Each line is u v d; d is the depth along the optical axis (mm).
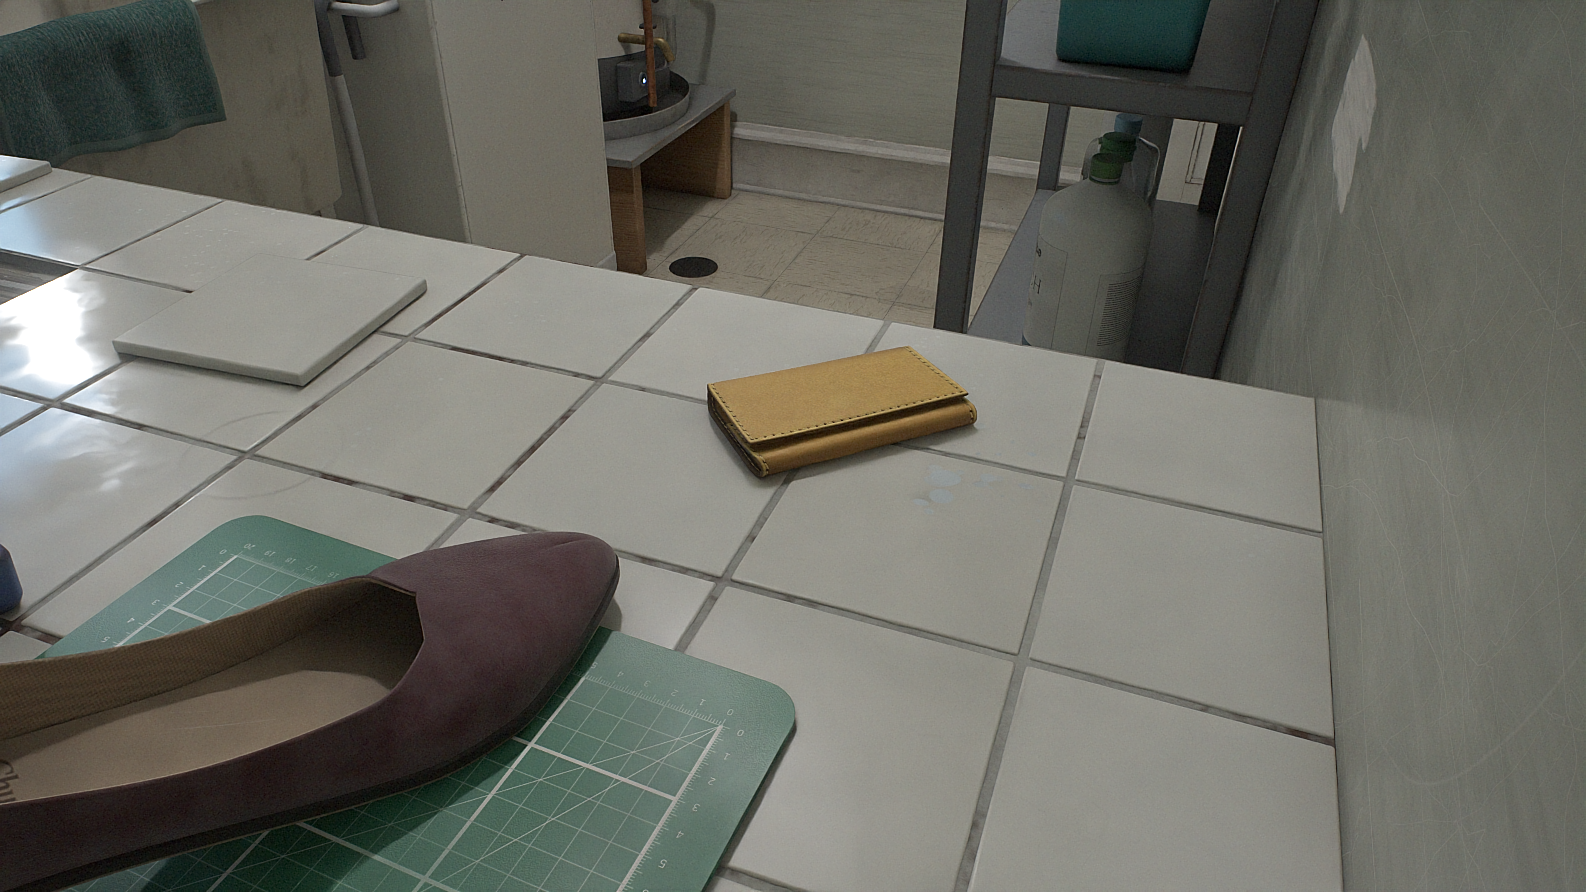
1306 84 860
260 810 284
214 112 1345
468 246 636
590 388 509
